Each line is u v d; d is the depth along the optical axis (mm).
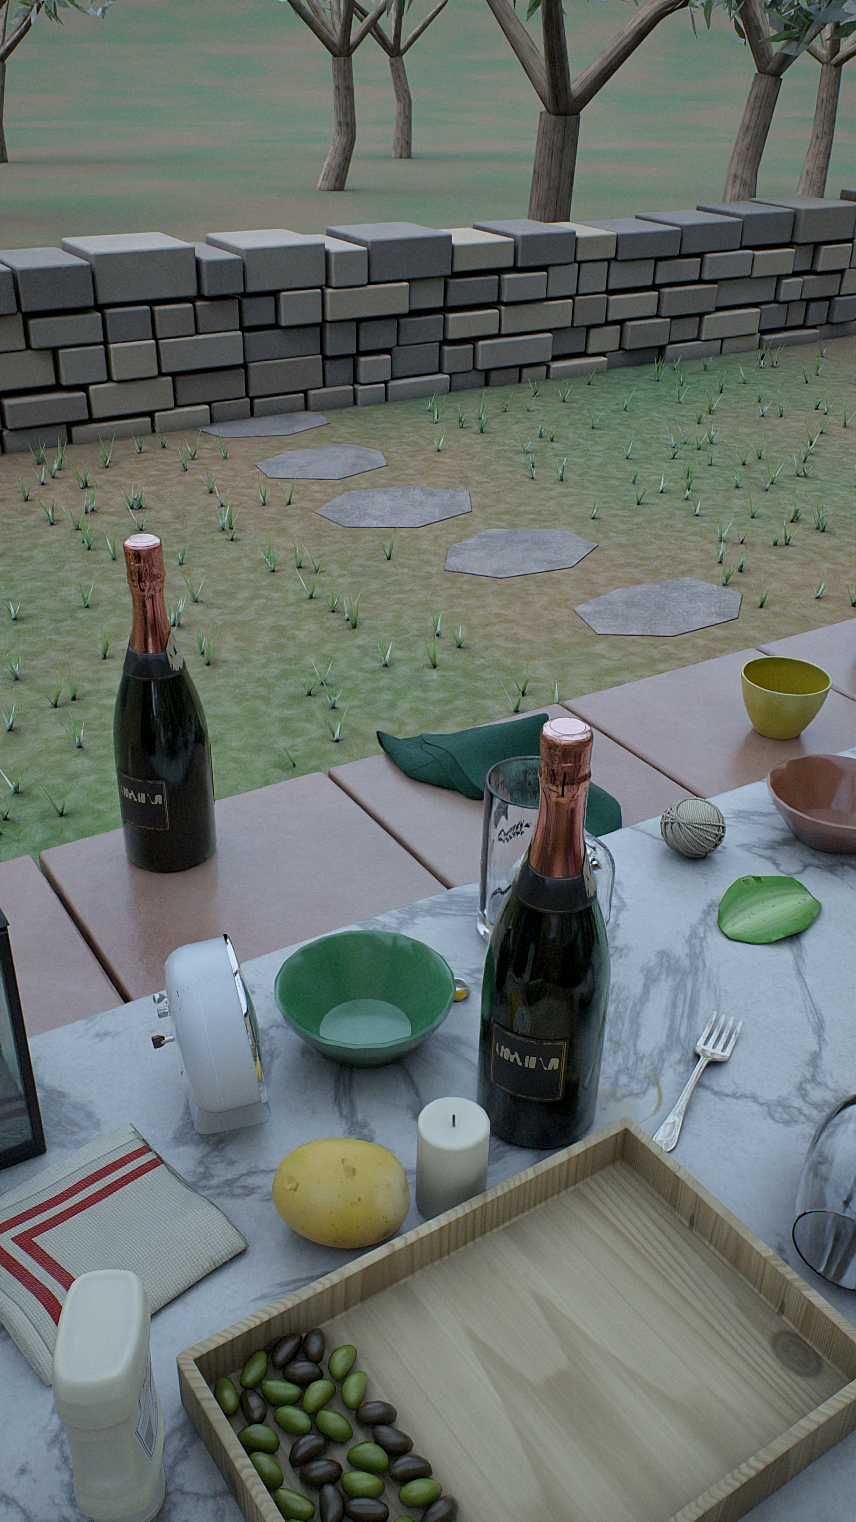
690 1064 1003
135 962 1125
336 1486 703
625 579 3870
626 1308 804
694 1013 1054
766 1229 869
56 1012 1067
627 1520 691
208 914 1186
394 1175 834
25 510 4267
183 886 1222
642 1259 836
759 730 1498
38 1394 754
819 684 1499
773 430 5286
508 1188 843
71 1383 604
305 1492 700
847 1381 764
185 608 3613
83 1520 693
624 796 1380
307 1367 748
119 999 1084
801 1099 973
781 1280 794
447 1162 833
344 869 1252
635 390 5790
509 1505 697
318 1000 1029
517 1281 819
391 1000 1044
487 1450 723
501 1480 708
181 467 4695
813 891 1204
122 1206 867
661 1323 795
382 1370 764
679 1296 812
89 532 4106
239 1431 729
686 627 3569
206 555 3959
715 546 4126
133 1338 625
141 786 1189
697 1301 810
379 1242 852
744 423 5366
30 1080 870
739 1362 774
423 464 4790
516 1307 803
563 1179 875
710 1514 670
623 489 4594
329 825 1318
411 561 3955
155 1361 774
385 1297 807
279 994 983
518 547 4067
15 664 3287
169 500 4384
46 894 1207
